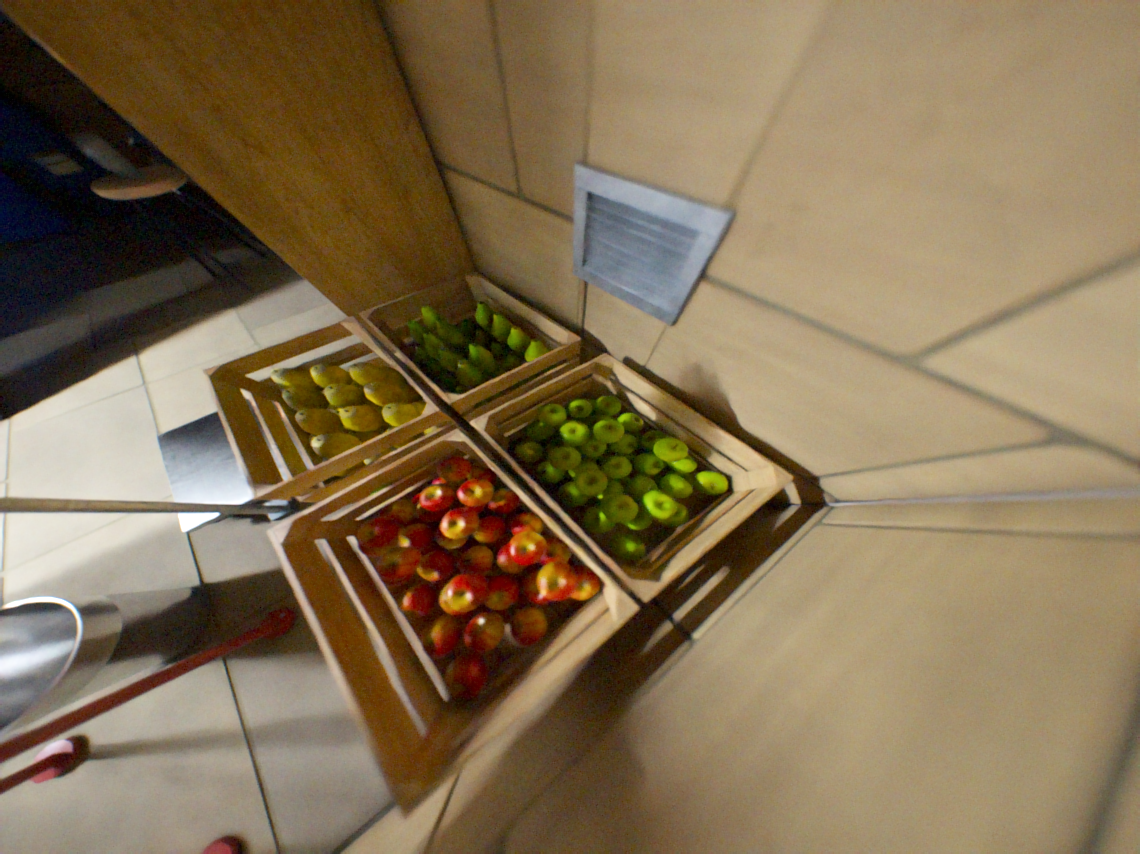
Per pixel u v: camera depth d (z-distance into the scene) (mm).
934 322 256
